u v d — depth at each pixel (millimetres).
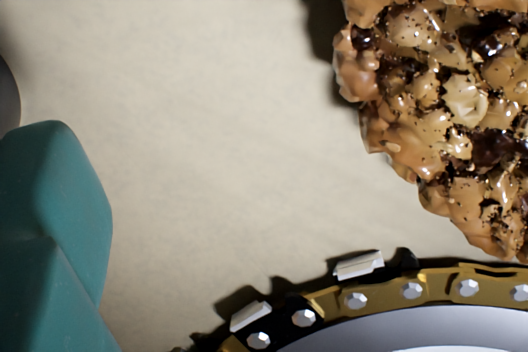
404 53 158
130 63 172
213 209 188
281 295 199
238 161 183
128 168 184
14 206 131
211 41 170
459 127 162
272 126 178
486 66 153
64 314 120
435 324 196
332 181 184
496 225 172
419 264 192
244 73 173
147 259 195
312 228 190
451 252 193
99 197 150
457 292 192
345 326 197
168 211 189
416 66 159
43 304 116
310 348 200
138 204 188
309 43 170
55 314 117
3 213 130
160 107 177
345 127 178
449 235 191
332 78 173
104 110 177
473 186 168
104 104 177
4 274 120
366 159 182
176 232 191
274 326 197
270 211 188
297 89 174
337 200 187
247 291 199
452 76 155
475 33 154
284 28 168
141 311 202
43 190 134
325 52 170
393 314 195
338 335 198
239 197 187
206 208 188
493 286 191
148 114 178
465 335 198
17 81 174
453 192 170
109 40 170
